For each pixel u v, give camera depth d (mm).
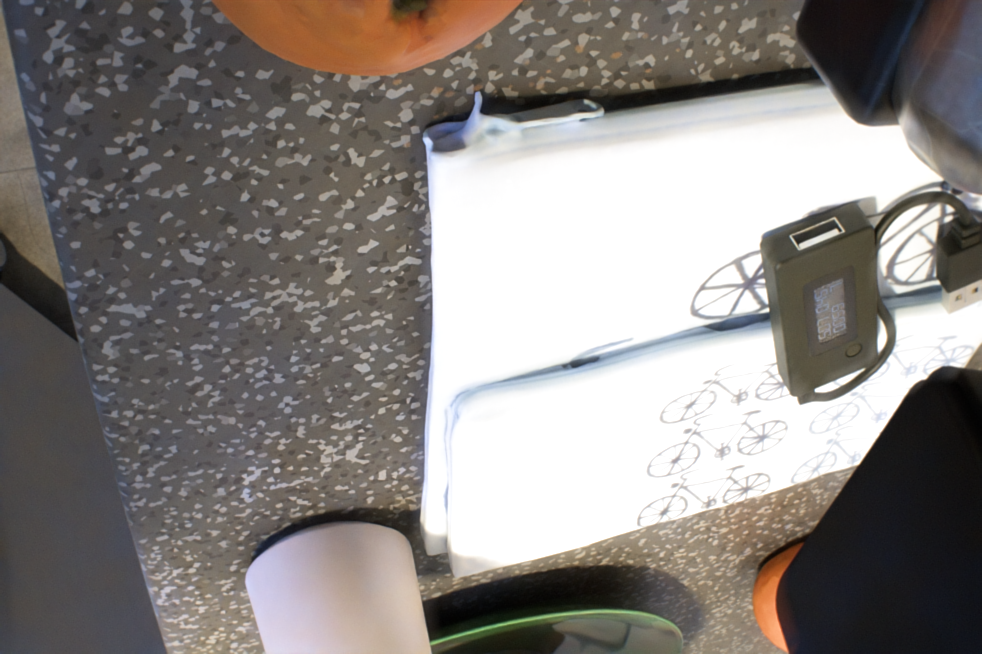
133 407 296
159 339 278
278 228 259
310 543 360
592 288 292
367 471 354
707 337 330
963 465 81
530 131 246
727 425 368
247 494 346
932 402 86
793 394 333
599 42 240
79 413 1436
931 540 83
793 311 304
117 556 1368
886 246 320
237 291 272
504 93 245
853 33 150
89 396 1480
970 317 343
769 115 258
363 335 299
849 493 95
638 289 300
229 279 268
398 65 171
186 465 324
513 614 440
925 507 85
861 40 148
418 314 298
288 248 265
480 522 364
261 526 364
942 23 132
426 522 374
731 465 387
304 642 346
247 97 226
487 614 472
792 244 292
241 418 313
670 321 323
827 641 95
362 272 279
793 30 252
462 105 245
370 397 322
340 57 166
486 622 434
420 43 165
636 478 375
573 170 252
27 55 203
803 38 161
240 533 364
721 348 328
